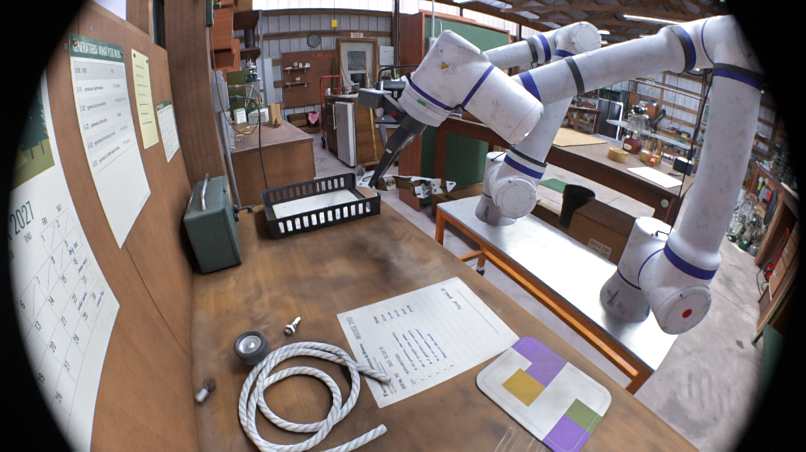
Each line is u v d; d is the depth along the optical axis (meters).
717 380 0.920
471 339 0.504
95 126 0.224
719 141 0.347
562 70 0.505
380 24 5.871
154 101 0.492
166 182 0.553
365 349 0.484
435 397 0.405
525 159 0.939
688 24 0.346
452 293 0.612
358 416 0.375
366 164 3.547
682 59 0.380
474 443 0.337
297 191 1.249
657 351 0.617
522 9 6.499
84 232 0.192
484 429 0.354
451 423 0.366
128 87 0.333
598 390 0.381
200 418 0.333
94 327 0.173
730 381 0.878
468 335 0.512
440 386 0.422
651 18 2.927
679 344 1.208
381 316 0.554
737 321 1.230
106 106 0.252
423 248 0.762
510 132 0.486
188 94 0.719
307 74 5.608
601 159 1.191
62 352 0.114
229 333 0.492
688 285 0.460
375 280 0.649
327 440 0.338
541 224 1.272
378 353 0.478
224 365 0.428
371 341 0.500
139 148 0.392
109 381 0.167
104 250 0.231
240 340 0.430
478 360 0.463
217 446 0.301
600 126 6.631
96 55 0.202
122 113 0.311
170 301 0.420
